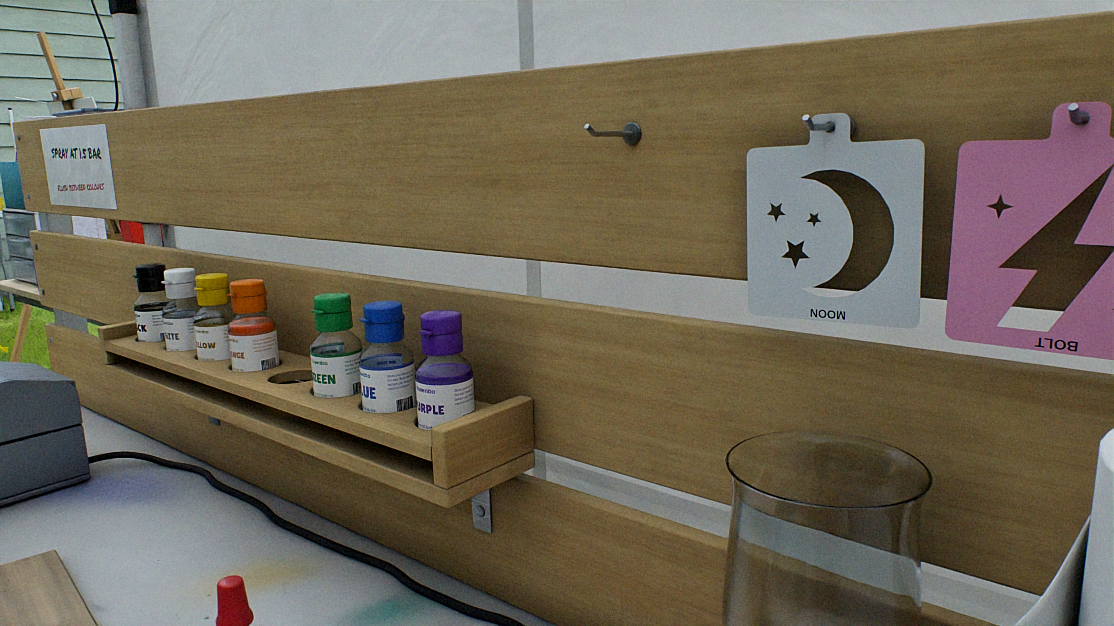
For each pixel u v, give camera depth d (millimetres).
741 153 401
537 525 542
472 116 514
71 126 918
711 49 632
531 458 529
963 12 517
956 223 325
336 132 607
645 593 492
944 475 366
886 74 351
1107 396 320
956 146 339
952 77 335
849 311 366
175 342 720
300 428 583
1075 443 330
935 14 528
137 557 660
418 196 561
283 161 659
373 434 510
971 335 329
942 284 352
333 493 699
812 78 372
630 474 483
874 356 377
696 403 444
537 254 500
